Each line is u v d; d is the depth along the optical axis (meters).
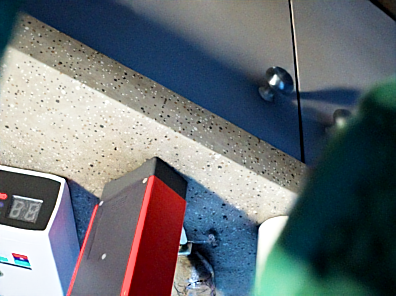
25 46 0.284
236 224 0.378
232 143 0.339
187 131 0.320
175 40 0.454
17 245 0.341
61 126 0.321
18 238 0.333
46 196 0.346
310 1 0.750
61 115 0.314
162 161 0.333
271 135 0.446
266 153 0.354
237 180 0.340
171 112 0.323
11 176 0.353
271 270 0.050
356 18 0.842
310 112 0.515
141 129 0.315
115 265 0.276
